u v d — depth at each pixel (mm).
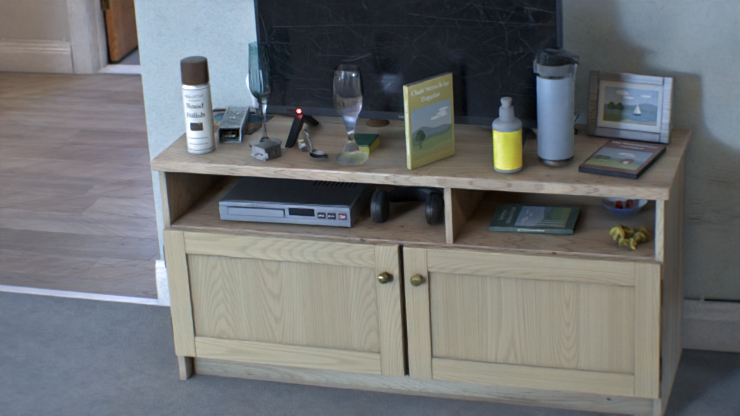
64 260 4704
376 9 3684
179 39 4101
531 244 3591
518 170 3552
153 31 4116
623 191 3439
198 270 3821
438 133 3630
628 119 3707
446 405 3766
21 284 4555
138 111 5998
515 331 3629
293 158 3717
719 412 3653
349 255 3680
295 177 3660
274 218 3778
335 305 3743
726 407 3673
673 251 3649
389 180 3594
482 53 3635
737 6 3652
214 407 3817
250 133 3897
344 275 3709
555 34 3563
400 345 3720
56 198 5188
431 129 3613
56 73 6536
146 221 4958
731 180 3797
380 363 3752
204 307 3852
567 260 3525
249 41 4045
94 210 5069
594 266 3511
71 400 3883
